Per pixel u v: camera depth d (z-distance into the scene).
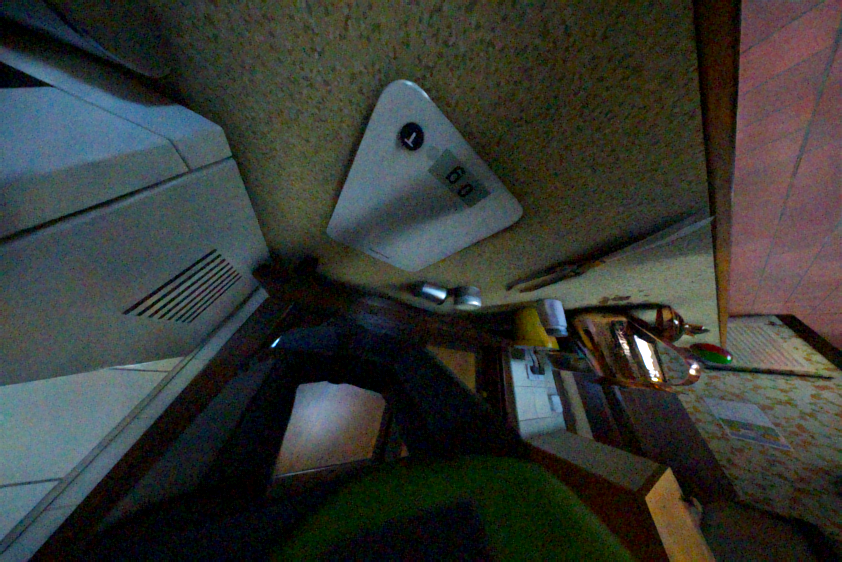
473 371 0.769
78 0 0.075
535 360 0.931
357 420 0.480
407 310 0.385
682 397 1.997
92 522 0.204
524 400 0.741
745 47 0.452
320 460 0.408
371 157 0.138
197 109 0.134
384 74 0.105
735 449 1.656
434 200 0.169
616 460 0.581
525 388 0.780
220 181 0.157
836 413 1.434
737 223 0.913
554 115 0.112
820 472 1.383
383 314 0.422
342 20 0.089
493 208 0.169
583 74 0.096
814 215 0.826
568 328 0.444
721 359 0.535
